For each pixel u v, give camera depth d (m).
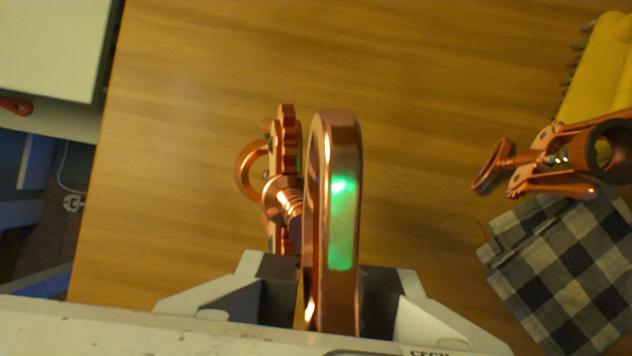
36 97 0.722
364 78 0.449
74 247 1.322
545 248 0.444
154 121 0.442
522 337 0.447
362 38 0.450
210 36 0.446
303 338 0.065
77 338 0.058
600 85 0.417
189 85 0.444
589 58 0.418
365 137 0.447
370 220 0.445
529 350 0.446
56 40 0.467
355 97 0.448
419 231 0.446
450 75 0.451
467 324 0.089
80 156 1.326
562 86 0.454
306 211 0.106
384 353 0.063
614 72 0.418
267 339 0.063
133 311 0.067
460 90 0.451
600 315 0.443
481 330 0.088
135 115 0.442
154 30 0.445
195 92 0.444
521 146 0.451
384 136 0.448
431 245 0.446
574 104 0.416
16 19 0.466
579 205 0.447
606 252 0.446
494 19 0.454
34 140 1.220
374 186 0.446
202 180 0.442
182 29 0.445
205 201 0.442
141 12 0.445
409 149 0.448
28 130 0.720
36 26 0.466
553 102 0.453
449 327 0.087
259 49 0.447
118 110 0.442
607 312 0.444
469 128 0.450
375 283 0.104
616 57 0.418
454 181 0.449
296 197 0.141
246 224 0.442
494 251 0.446
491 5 0.454
